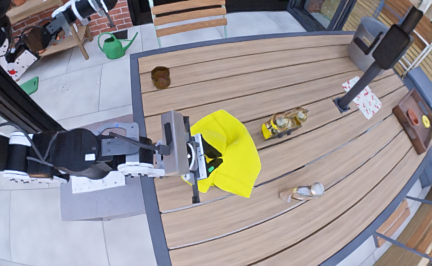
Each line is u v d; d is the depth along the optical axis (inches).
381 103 21.30
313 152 17.82
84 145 8.91
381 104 21.14
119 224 36.82
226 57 26.91
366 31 21.46
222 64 26.00
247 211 14.89
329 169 16.43
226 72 25.06
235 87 23.47
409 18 8.65
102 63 69.20
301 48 28.87
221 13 38.12
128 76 64.44
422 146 14.10
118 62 69.07
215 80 24.20
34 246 30.06
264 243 12.92
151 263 31.57
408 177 13.49
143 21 86.32
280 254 12.09
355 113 20.49
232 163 15.27
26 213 35.20
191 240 13.56
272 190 15.87
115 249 33.05
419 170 13.46
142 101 22.48
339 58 27.50
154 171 10.43
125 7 74.36
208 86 23.62
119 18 77.99
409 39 9.21
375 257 23.67
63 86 62.72
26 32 65.44
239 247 12.94
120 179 26.15
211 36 77.46
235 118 19.80
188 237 13.73
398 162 15.47
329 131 19.19
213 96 22.69
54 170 8.59
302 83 23.83
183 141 9.71
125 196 24.96
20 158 8.34
